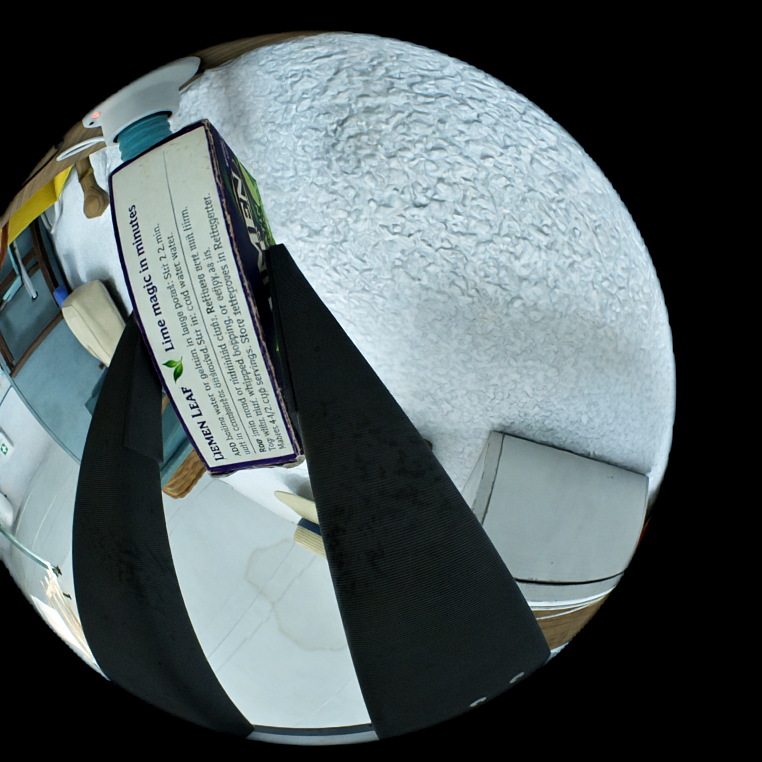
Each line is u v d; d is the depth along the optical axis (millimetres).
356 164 141
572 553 120
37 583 789
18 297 538
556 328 141
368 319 238
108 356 493
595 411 149
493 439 228
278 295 54
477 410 239
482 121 71
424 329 214
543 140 50
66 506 1522
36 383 739
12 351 577
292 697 587
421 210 146
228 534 1304
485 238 135
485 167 98
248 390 61
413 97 80
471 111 68
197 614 970
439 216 142
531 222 106
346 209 172
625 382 110
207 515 1399
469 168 105
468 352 205
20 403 1688
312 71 81
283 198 186
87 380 1005
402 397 286
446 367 228
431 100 76
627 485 119
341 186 160
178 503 1468
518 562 143
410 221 156
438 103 76
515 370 187
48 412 819
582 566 102
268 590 1063
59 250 595
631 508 95
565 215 84
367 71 71
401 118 98
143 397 51
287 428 67
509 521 171
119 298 506
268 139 145
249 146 155
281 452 70
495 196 110
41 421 784
